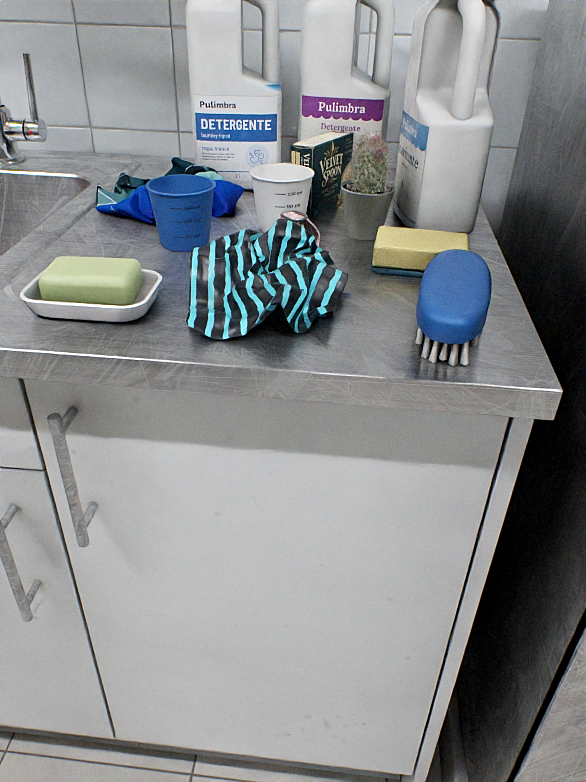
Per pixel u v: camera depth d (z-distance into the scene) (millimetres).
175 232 705
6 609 821
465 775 993
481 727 911
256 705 888
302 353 542
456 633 751
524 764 717
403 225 811
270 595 748
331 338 565
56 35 997
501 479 612
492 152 1025
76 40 998
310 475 635
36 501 700
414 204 762
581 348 644
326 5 791
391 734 893
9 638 859
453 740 1038
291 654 810
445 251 620
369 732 896
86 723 968
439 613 734
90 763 1101
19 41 1007
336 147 817
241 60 816
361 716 875
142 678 880
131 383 544
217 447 627
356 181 717
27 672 903
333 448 612
